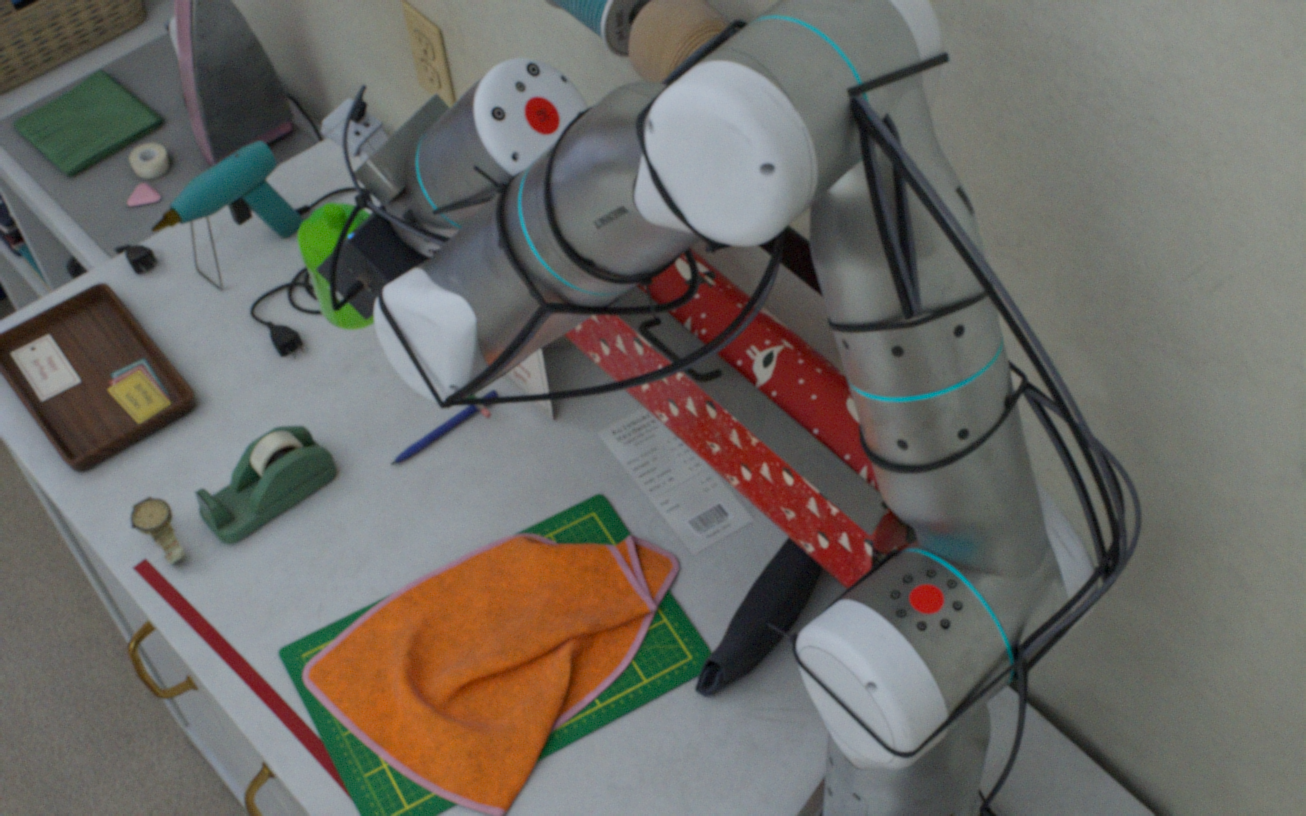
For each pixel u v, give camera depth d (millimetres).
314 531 1675
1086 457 970
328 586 1637
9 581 2725
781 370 1390
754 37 902
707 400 1445
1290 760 1312
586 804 1500
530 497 1698
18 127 2141
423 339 1186
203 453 1733
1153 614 1344
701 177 903
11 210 2292
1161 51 987
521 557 1641
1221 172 1005
